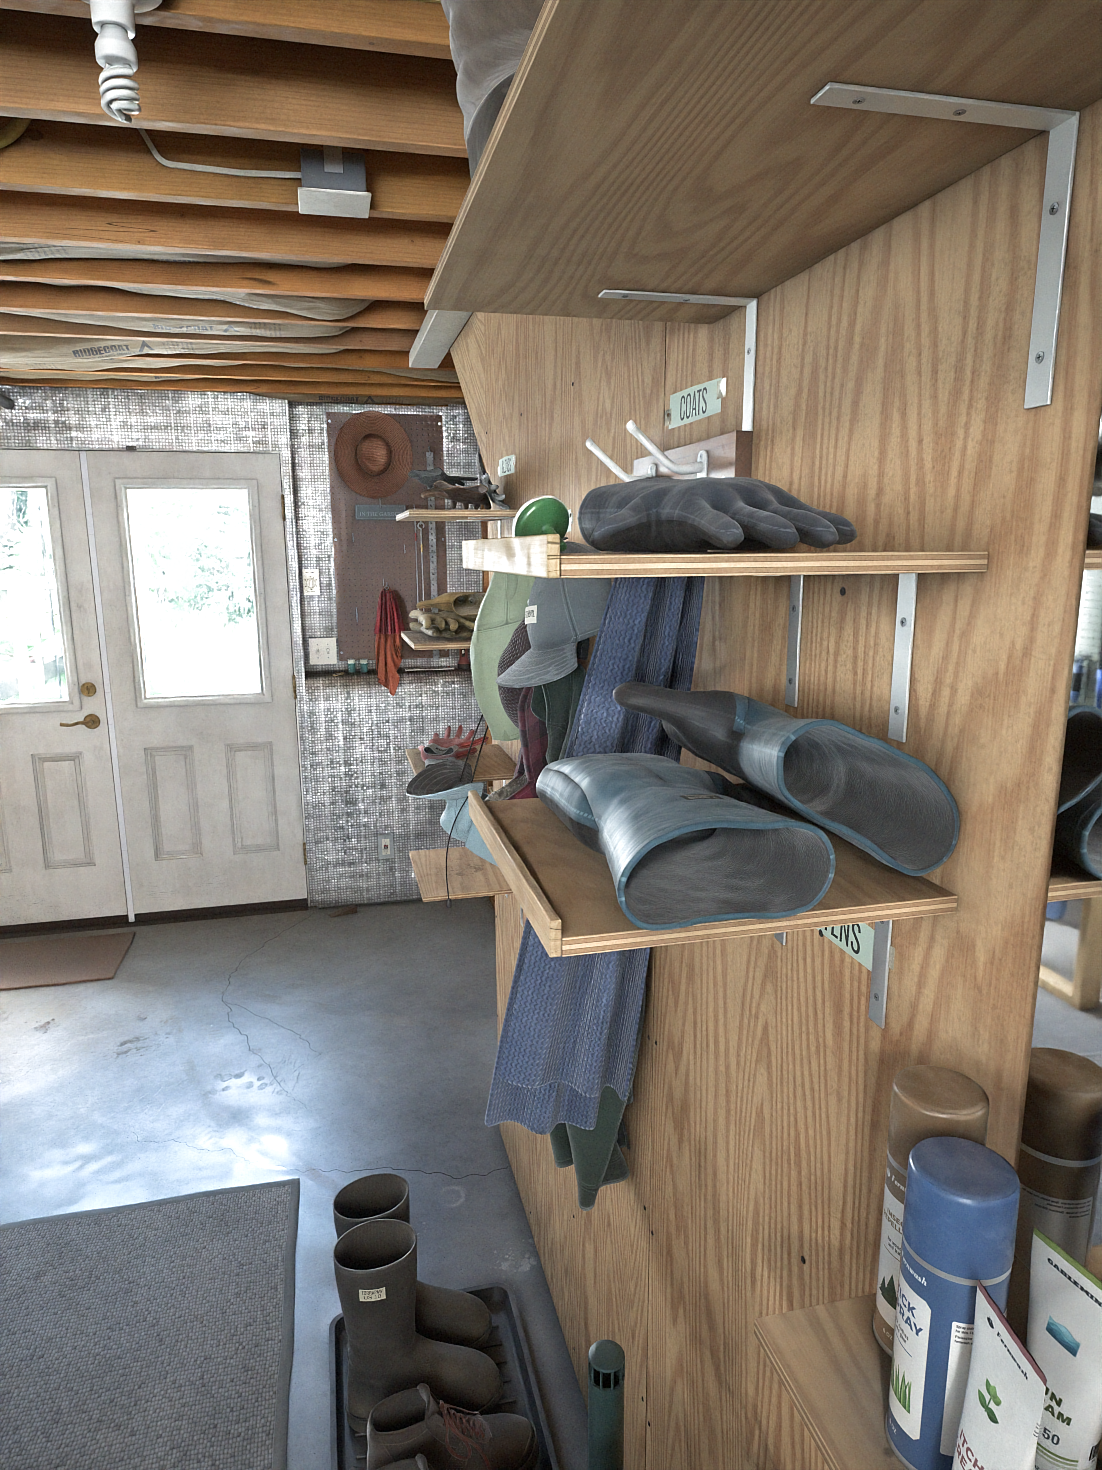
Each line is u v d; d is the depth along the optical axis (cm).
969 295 58.2
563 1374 185.6
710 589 99.4
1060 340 51.3
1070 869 52.1
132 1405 178.9
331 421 399.6
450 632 194.4
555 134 51.4
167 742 400.6
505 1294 202.6
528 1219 225.3
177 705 397.7
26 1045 311.5
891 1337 59.5
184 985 353.8
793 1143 87.6
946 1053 64.5
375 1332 166.2
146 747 399.0
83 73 134.1
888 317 66.4
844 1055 77.8
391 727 418.9
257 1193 237.8
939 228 60.5
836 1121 79.6
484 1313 192.8
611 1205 151.3
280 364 317.2
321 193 161.9
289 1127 266.0
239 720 405.9
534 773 142.7
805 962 83.4
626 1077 101.7
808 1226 85.6
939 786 60.3
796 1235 88.1
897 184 58.9
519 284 80.4
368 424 402.2
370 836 426.3
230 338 281.7
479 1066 296.6
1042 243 51.9
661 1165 125.6
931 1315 49.9
